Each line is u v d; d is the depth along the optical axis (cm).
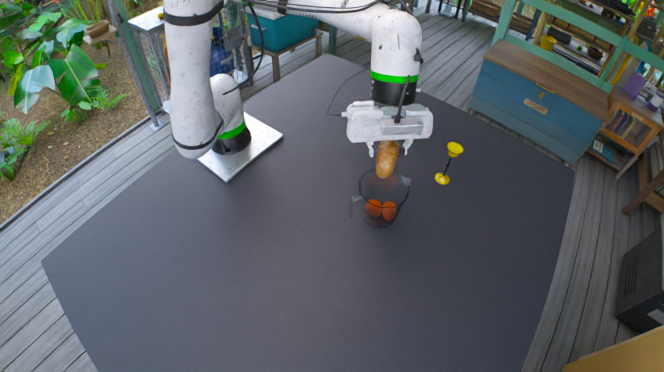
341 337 70.4
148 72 214.6
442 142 115.1
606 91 212.7
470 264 83.3
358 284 79.5
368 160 107.6
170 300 73.3
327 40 334.9
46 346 120.4
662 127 166.8
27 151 241.9
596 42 202.7
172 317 70.5
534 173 107.0
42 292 139.5
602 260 167.1
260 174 102.1
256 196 96.4
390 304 76.1
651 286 119.7
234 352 66.5
